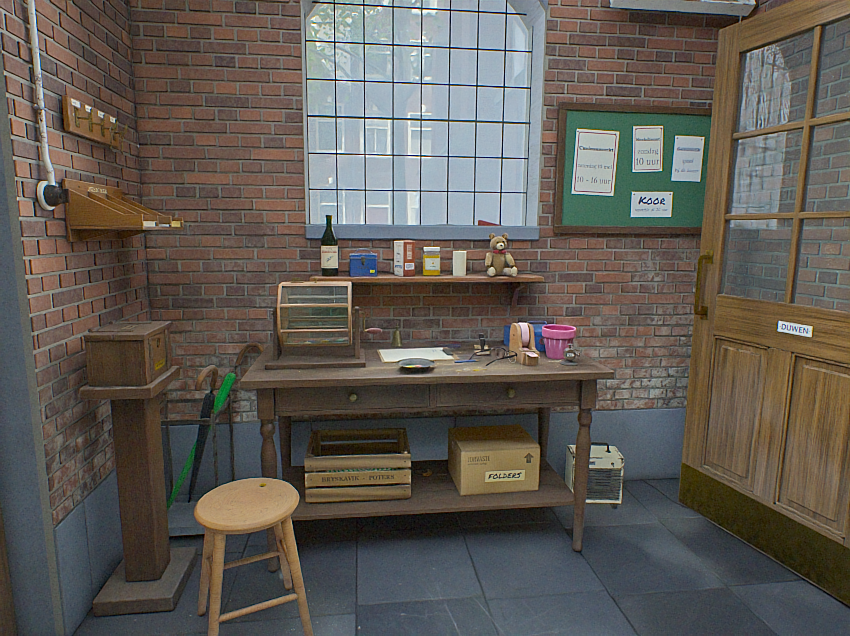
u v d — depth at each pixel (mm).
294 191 2400
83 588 1788
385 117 2573
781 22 2000
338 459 2103
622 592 1950
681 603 1892
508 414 2691
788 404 2046
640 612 1846
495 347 2232
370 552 2181
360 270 2361
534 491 2247
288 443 2432
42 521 1622
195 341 2451
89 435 1860
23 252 1502
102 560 1923
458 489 2234
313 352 2214
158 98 2279
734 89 2198
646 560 2140
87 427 1848
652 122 2533
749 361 2197
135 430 1806
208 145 2330
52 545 1637
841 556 1879
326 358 2112
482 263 2553
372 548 2209
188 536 2283
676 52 2509
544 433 2572
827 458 1919
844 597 1875
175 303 2413
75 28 1783
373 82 2557
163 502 1940
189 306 2422
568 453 2625
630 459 2808
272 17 2281
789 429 2057
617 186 2561
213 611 1545
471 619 1808
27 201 1517
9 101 1440
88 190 1831
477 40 2581
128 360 1710
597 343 2691
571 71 2471
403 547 2217
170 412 2488
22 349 1539
